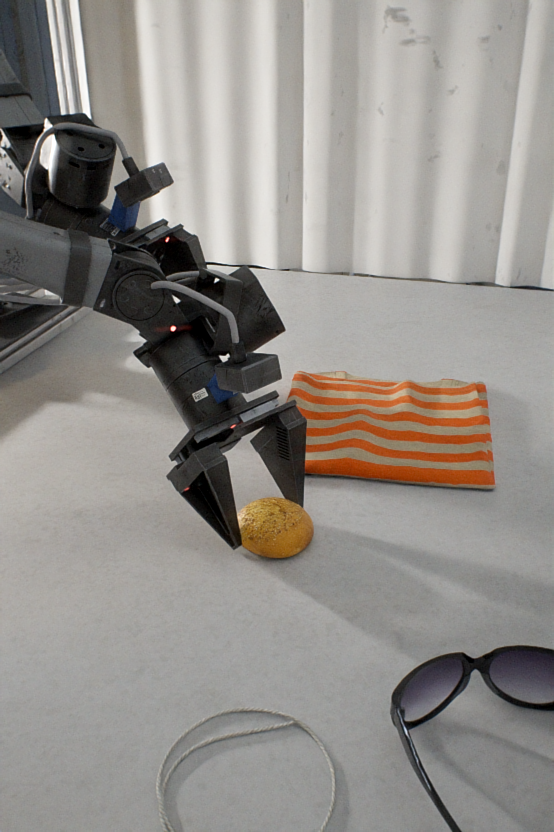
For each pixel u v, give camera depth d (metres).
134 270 0.679
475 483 0.817
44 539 0.756
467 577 0.698
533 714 0.563
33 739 0.550
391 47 1.289
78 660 0.616
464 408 0.965
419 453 0.872
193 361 0.731
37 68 2.614
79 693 0.586
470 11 1.233
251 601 0.674
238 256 1.534
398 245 1.432
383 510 0.792
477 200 1.357
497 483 0.833
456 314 1.282
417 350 1.153
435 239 1.414
